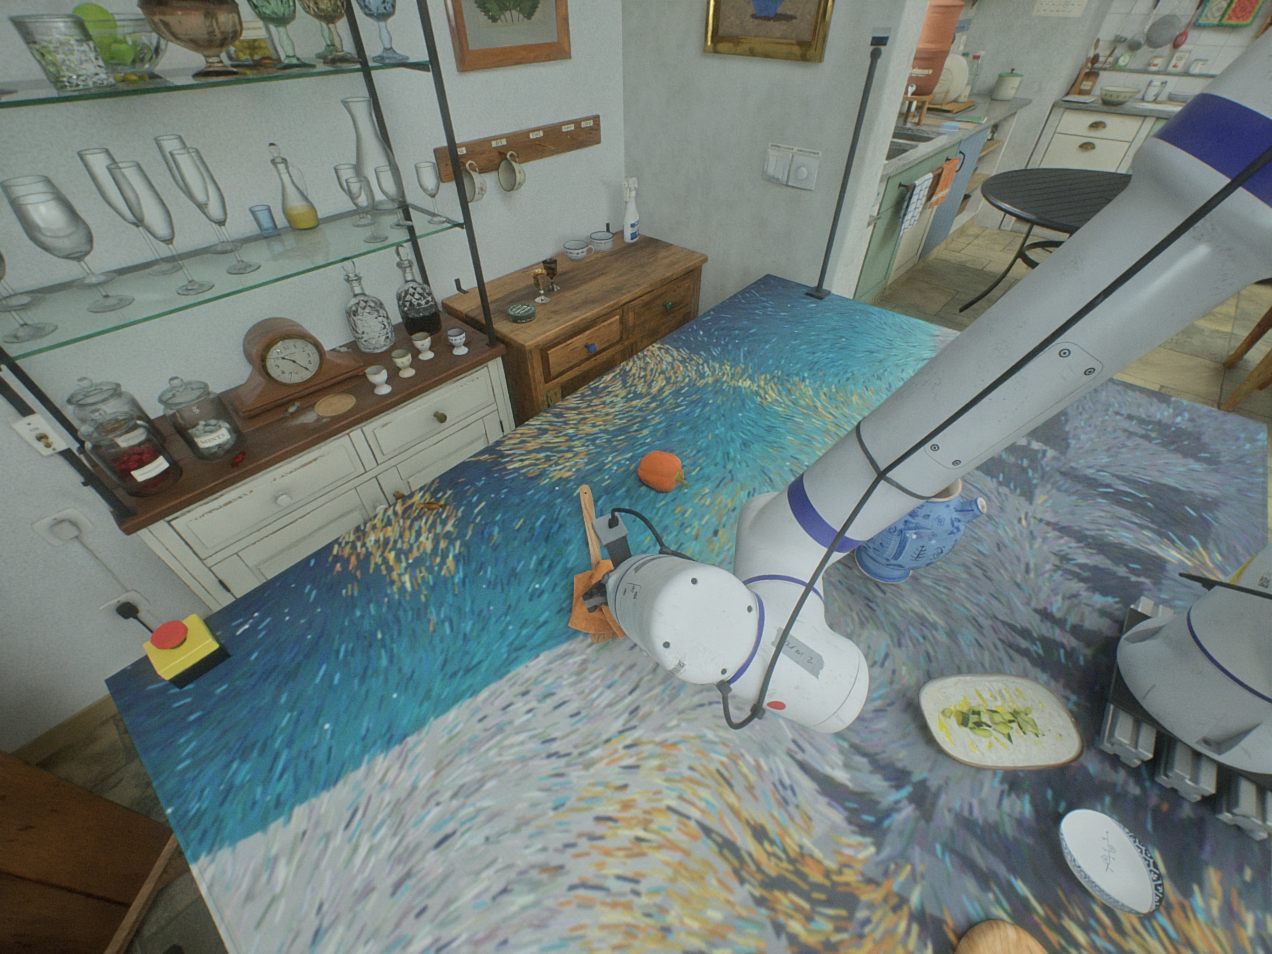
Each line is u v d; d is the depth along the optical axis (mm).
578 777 695
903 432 474
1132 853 628
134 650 1557
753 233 1884
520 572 932
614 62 1863
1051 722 723
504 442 1189
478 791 683
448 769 702
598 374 1884
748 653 461
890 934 583
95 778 1461
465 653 821
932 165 3085
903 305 3515
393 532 998
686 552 963
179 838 648
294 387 1352
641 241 2131
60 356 1165
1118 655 763
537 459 1147
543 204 1908
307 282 1456
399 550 967
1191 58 3761
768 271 1920
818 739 729
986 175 4297
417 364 1502
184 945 1212
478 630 850
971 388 429
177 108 1127
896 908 599
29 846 971
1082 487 1084
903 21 1330
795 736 732
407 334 1626
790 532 578
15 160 1003
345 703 766
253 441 1256
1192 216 293
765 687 494
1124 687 735
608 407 1284
